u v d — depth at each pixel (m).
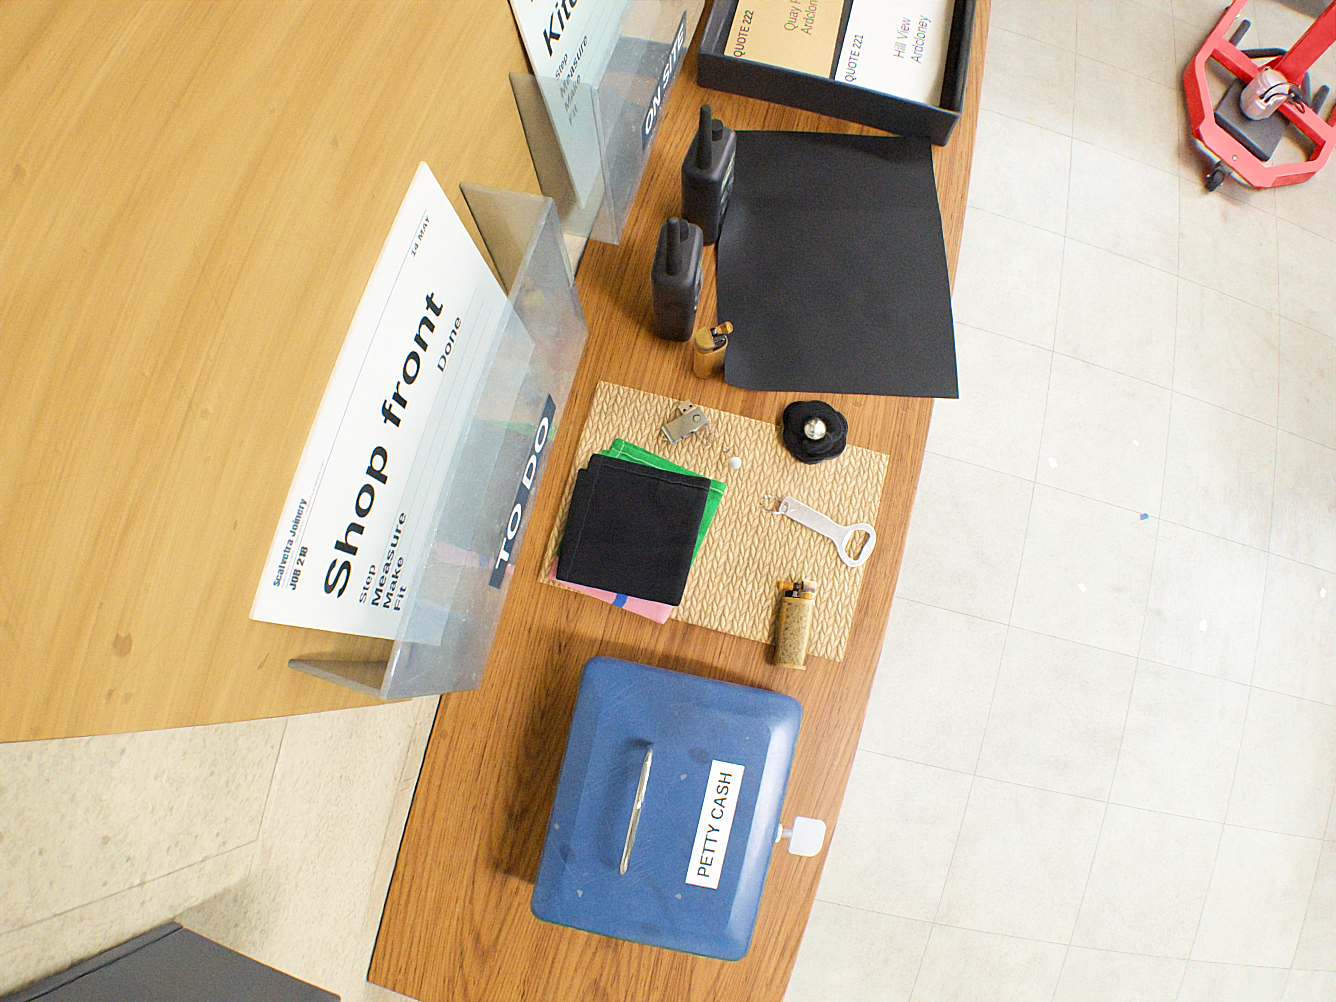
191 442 0.233
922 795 1.430
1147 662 1.469
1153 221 1.669
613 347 0.700
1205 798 1.409
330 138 0.258
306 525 0.316
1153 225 1.667
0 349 0.149
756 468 0.672
